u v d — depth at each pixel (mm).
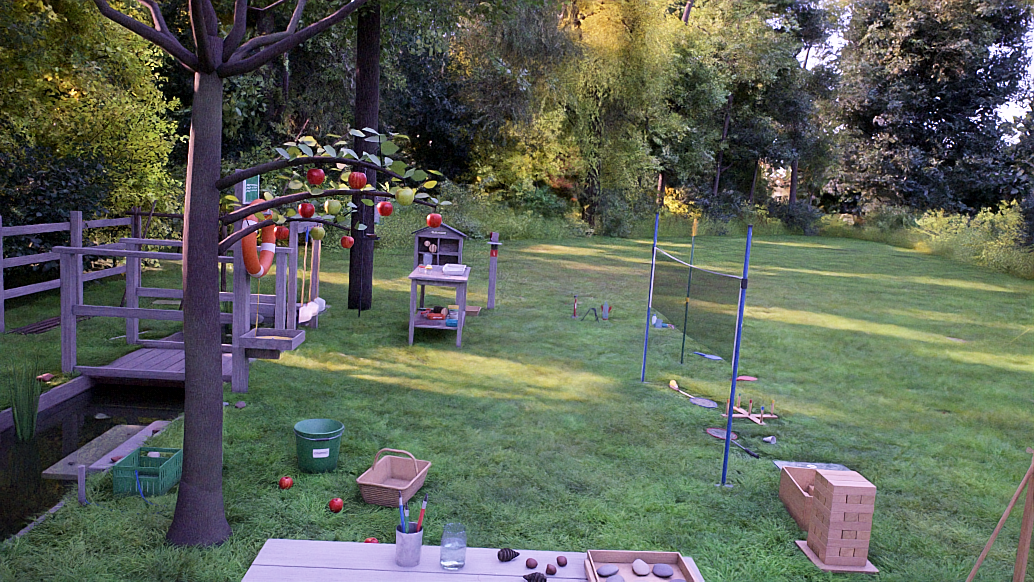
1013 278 23664
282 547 2060
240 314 5814
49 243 9728
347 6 3269
